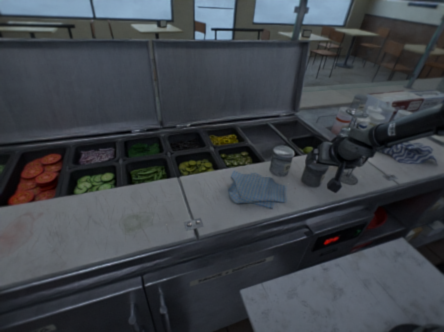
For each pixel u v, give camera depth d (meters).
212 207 0.695
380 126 0.429
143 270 0.703
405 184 0.858
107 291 0.656
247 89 1.159
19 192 0.747
